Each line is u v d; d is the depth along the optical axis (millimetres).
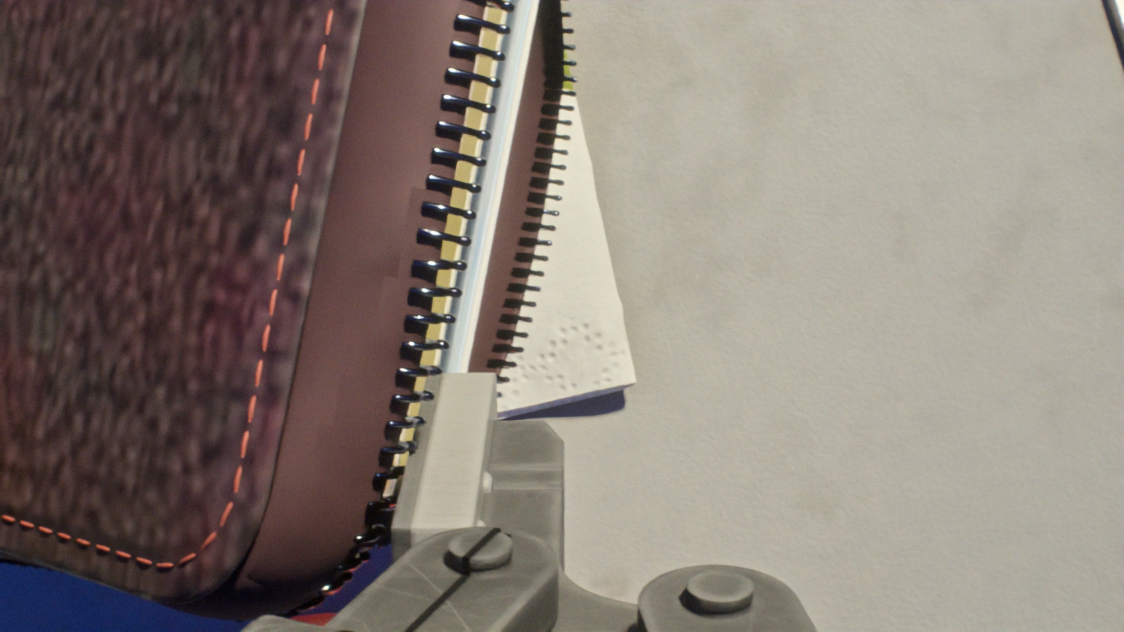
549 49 265
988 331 333
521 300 262
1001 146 339
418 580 138
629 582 327
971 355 332
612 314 328
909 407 331
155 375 164
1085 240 335
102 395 169
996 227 336
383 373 156
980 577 325
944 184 338
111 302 170
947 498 328
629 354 328
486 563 138
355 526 159
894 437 330
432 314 157
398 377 157
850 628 324
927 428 330
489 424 171
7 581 332
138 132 172
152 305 166
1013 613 323
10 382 179
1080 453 328
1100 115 339
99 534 166
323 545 158
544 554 142
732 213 339
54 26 184
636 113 343
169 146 169
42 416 174
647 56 345
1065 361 331
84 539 168
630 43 346
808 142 341
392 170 154
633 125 343
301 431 155
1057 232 336
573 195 332
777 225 338
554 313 330
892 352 333
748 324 335
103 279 172
